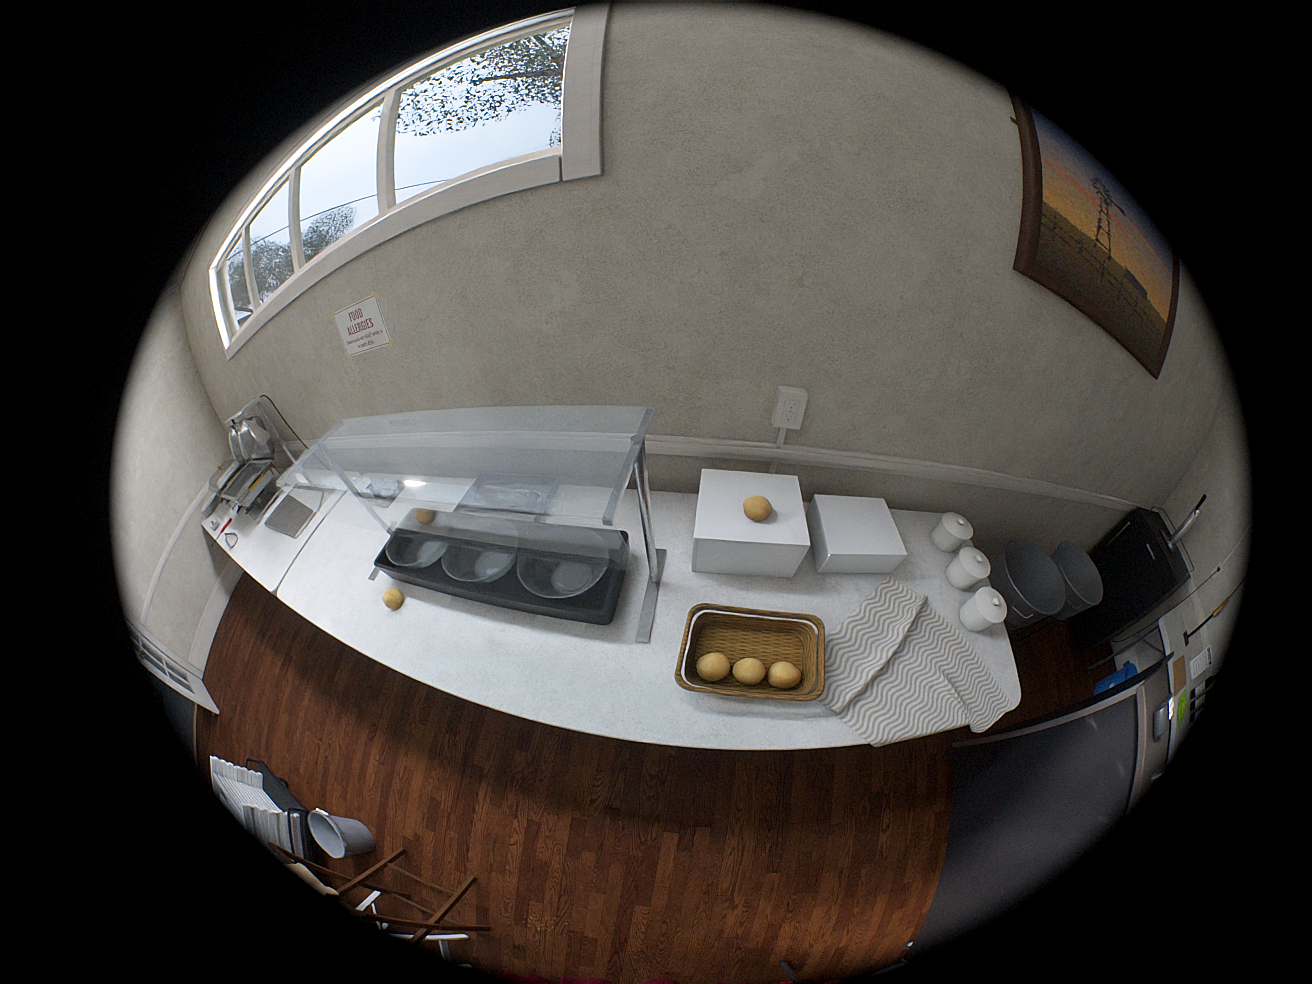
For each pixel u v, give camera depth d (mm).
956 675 575
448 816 667
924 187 322
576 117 275
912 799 740
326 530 889
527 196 442
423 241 492
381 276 547
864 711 552
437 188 397
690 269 588
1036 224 245
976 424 758
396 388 866
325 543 843
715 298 636
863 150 293
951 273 467
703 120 296
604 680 627
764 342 706
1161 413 375
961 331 570
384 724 924
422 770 809
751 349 724
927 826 605
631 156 378
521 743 1007
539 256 568
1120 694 215
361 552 831
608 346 752
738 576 824
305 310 561
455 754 911
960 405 727
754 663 613
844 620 721
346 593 711
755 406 847
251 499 842
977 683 546
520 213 476
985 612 606
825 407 819
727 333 700
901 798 759
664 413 896
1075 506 901
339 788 542
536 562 833
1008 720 889
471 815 703
